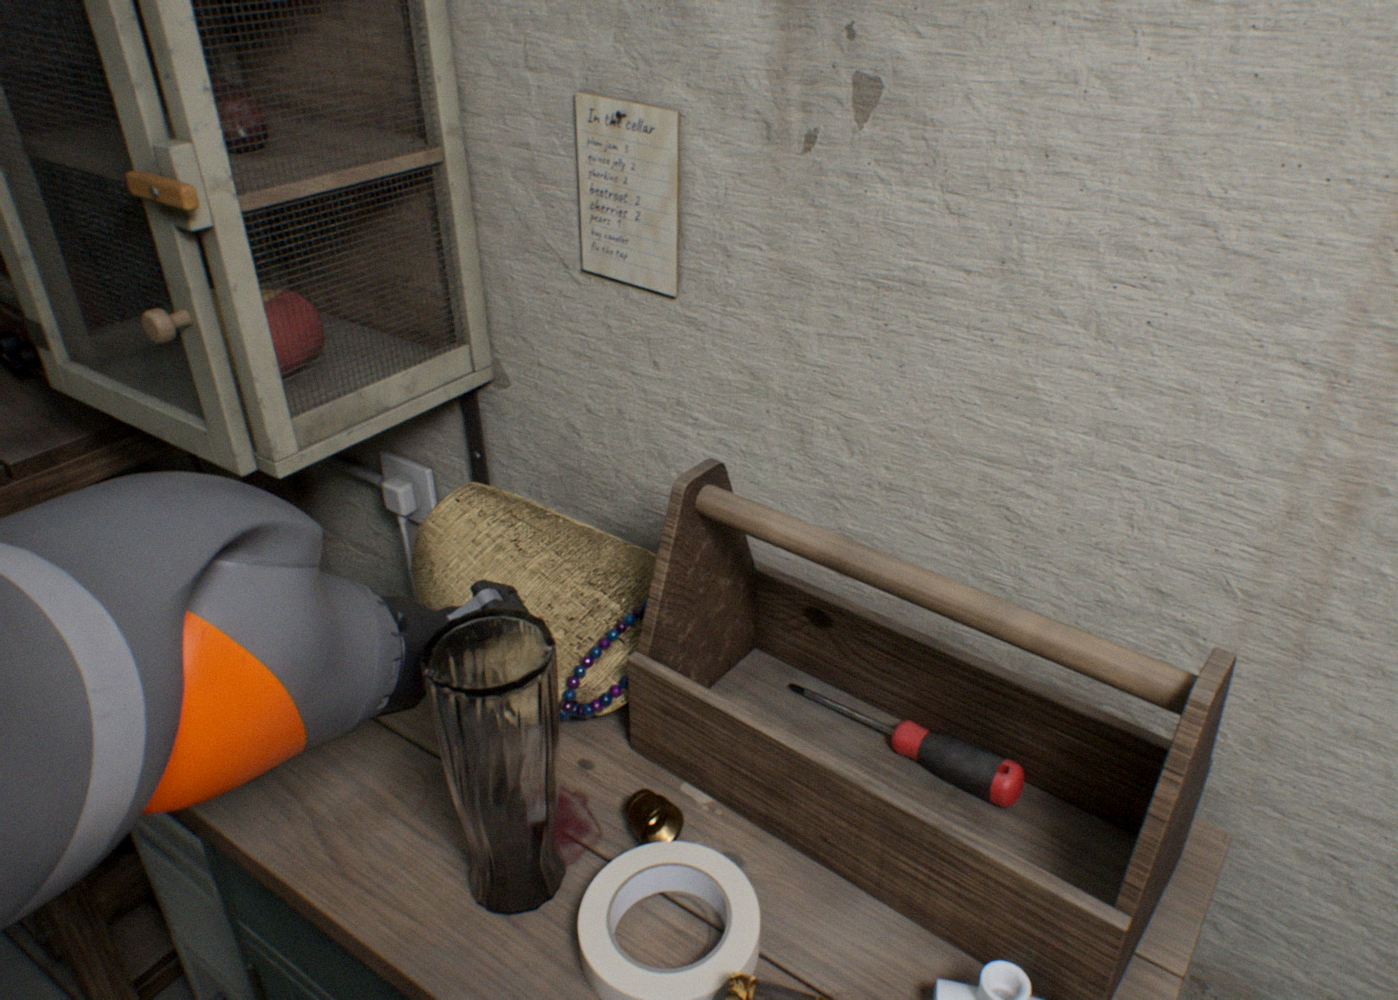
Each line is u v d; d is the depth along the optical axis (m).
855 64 0.716
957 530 0.830
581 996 0.661
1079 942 0.618
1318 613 0.694
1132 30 0.611
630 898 0.713
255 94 1.090
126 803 0.361
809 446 0.880
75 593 0.357
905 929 0.702
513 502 0.922
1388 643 0.676
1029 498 0.781
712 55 0.777
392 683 0.628
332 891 0.730
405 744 0.850
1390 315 0.597
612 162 0.866
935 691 0.822
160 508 0.448
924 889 0.685
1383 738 0.704
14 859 0.306
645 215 0.869
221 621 0.492
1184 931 0.701
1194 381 0.675
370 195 1.052
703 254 0.859
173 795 0.488
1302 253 0.609
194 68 0.740
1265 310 0.633
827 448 0.870
